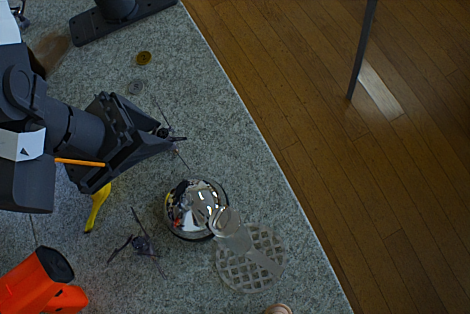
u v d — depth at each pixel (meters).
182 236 0.457
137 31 0.653
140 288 0.467
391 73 1.350
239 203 0.475
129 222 0.512
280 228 0.444
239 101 0.535
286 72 1.510
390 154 1.230
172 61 0.602
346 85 1.399
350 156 1.282
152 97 0.586
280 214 0.451
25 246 0.546
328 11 1.563
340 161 1.288
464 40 1.282
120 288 0.475
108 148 0.423
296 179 1.319
